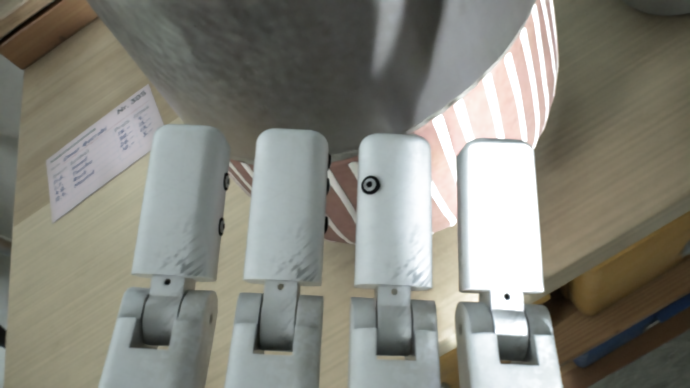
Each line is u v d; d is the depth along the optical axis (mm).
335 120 174
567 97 323
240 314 81
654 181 274
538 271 83
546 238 282
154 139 89
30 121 601
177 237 83
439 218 234
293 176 86
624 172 283
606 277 487
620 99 307
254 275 82
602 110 308
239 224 380
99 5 163
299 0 138
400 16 150
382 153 88
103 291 401
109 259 418
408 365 76
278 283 84
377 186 86
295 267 82
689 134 279
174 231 83
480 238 84
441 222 240
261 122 178
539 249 85
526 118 217
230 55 154
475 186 87
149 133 487
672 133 283
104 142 510
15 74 712
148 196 85
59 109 587
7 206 871
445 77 172
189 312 81
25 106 628
